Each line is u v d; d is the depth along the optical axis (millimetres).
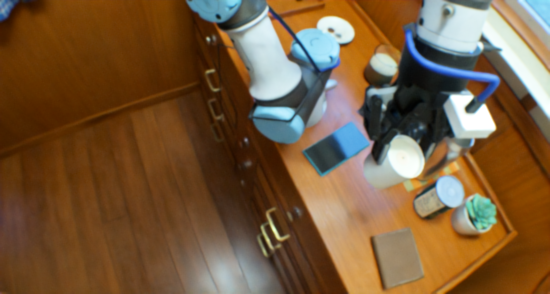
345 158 683
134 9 1126
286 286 1216
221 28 410
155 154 1550
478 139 683
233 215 1452
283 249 1016
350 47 856
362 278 576
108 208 1398
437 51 254
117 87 1450
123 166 1502
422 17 261
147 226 1383
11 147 1399
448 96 260
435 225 639
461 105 245
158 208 1428
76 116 1478
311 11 911
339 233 615
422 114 326
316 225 619
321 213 631
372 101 308
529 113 534
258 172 974
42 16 948
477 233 584
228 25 399
